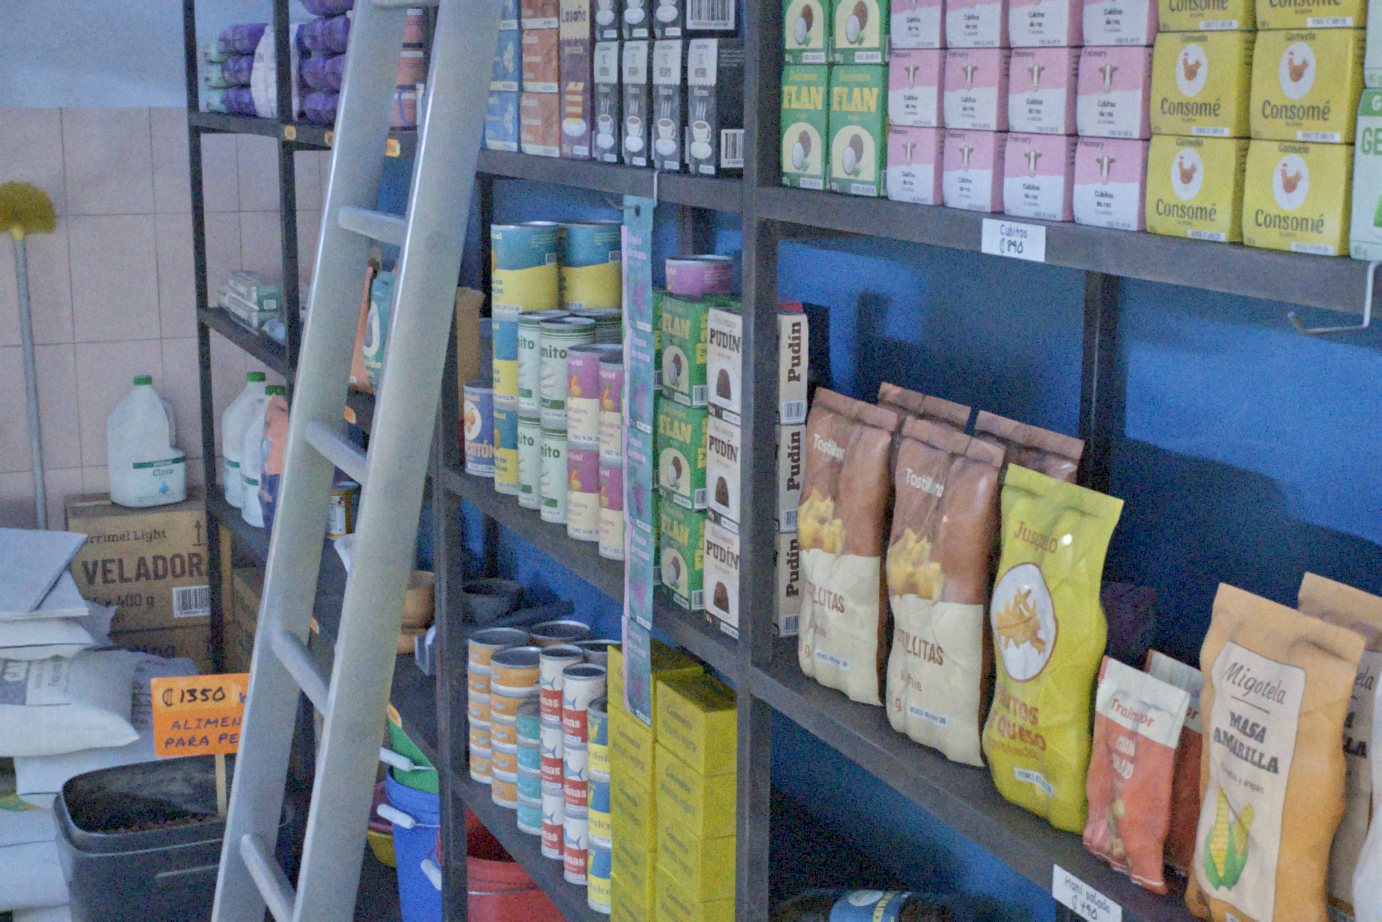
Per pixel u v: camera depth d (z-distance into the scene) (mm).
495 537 3714
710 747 1928
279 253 4700
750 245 1689
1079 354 1957
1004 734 1408
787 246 2538
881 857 2429
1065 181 1293
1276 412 1694
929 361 2229
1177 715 1252
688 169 1871
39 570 3639
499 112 2347
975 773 1490
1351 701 1186
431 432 2141
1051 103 1295
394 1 2316
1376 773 1094
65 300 4516
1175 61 1171
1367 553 1605
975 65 1376
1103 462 1883
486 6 2076
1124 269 1203
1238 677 1179
